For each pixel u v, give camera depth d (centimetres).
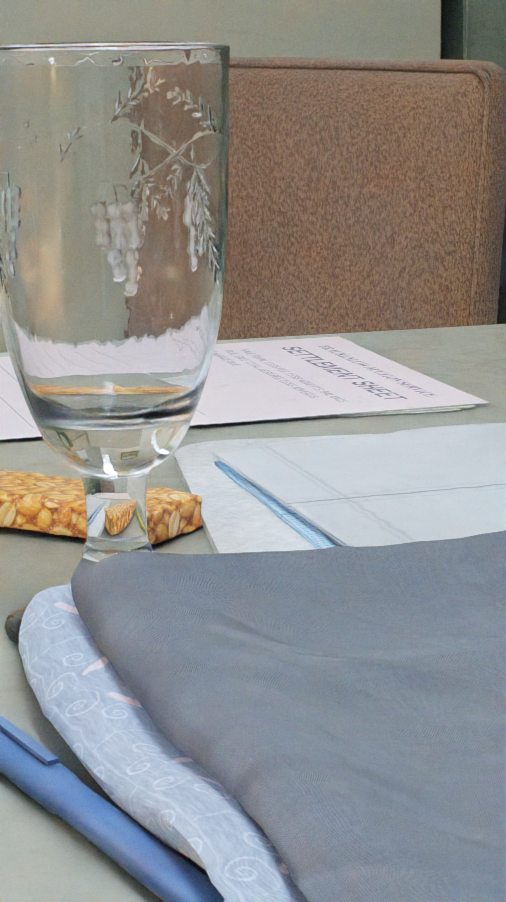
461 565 60.4
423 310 157.5
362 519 73.7
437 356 114.0
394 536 71.2
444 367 110.5
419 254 157.6
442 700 50.2
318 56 200.7
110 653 54.2
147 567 56.4
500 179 153.9
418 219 157.4
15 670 60.8
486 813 44.7
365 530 72.1
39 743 54.7
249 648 51.0
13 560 72.9
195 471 84.5
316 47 200.5
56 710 53.6
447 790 45.7
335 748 45.4
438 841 41.8
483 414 97.8
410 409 98.4
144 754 48.9
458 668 51.3
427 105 156.5
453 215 155.1
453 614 58.1
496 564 60.7
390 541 70.6
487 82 152.5
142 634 52.6
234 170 173.4
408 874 39.4
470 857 41.3
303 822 41.7
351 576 59.0
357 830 41.0
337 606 57.6
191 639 51.2
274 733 45.2
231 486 81.7
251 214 172.2
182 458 86.9
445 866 40.2
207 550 73.9
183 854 45.8
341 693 49.6
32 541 75.5
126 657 52.7
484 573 60.3
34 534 76.5
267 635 53.3
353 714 48.9
